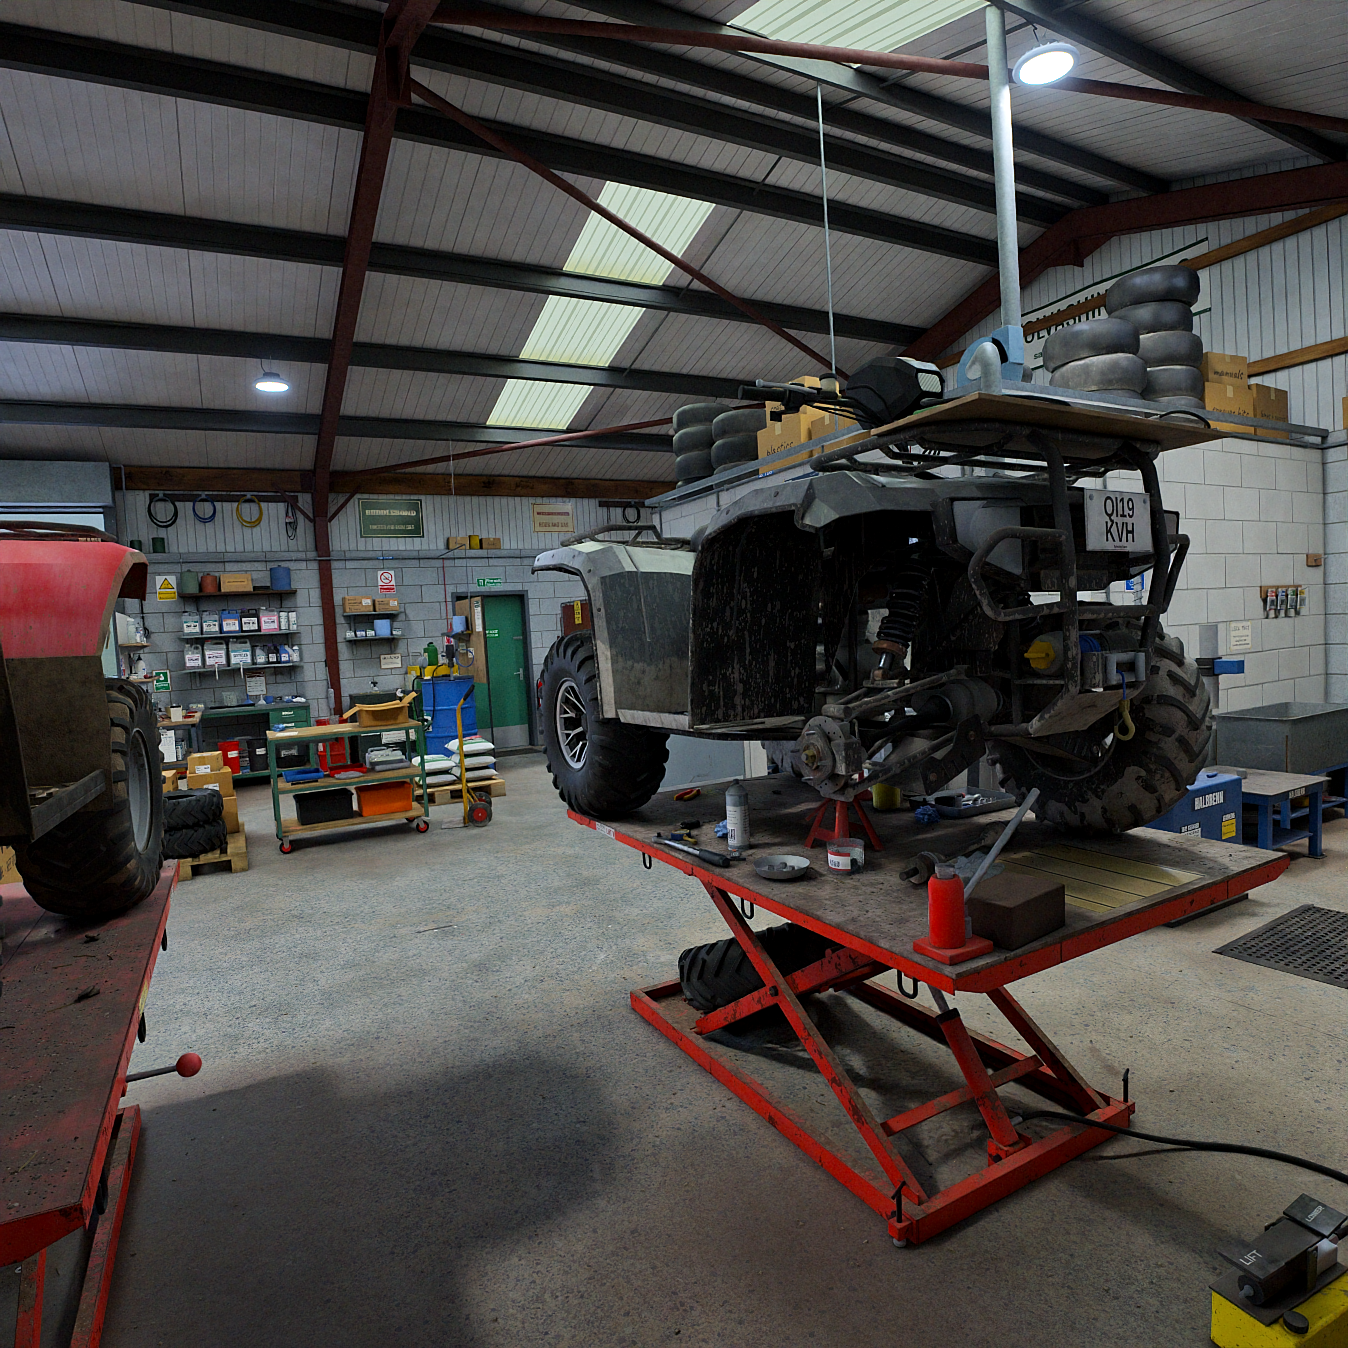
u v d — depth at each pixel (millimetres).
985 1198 2085
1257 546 5706
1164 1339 1653
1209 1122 2365
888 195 7314
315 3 4763
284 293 7155
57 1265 2017
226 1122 2655
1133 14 4427
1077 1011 3101
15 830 1401
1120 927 1781
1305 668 6070
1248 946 3541
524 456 11001
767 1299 1841
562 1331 1781
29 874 1924
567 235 7118
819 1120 2521
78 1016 1543
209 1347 1761
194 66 4987
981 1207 2079
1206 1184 2107
